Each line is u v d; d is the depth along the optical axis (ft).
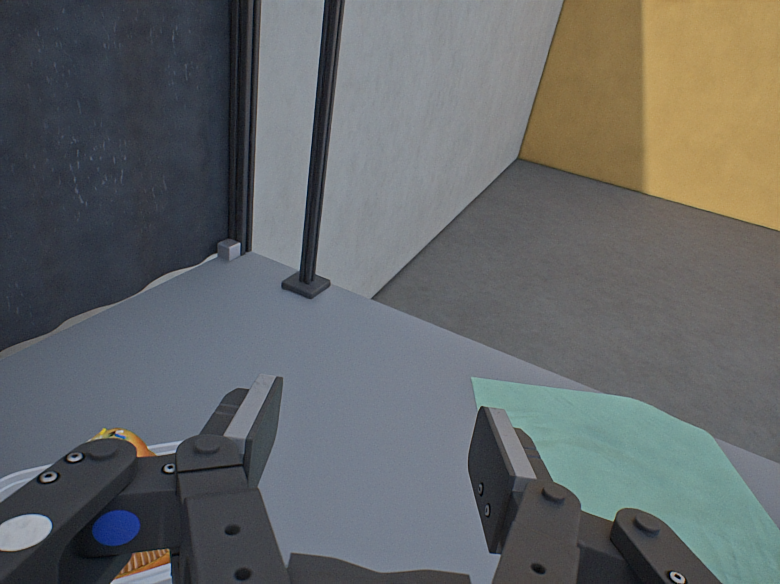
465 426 2.101
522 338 8.386
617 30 16.293
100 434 1.330
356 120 5.822
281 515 1.613
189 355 2.179
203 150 2.570
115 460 0.324
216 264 2.865
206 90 2.457
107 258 2.274
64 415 1.797
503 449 0.423
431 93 7.854
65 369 1.985
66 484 0.296
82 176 2.047
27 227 1.906
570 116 17.829
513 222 13.067
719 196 17.038
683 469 2.100
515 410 2.235
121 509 0.322
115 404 1.880
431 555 1.585
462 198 12.565
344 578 0.270
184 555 0.278
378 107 6.250
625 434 2.225
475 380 2.368
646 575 0.317
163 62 2.209
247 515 0.274
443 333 2.665
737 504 1.984
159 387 1.991
